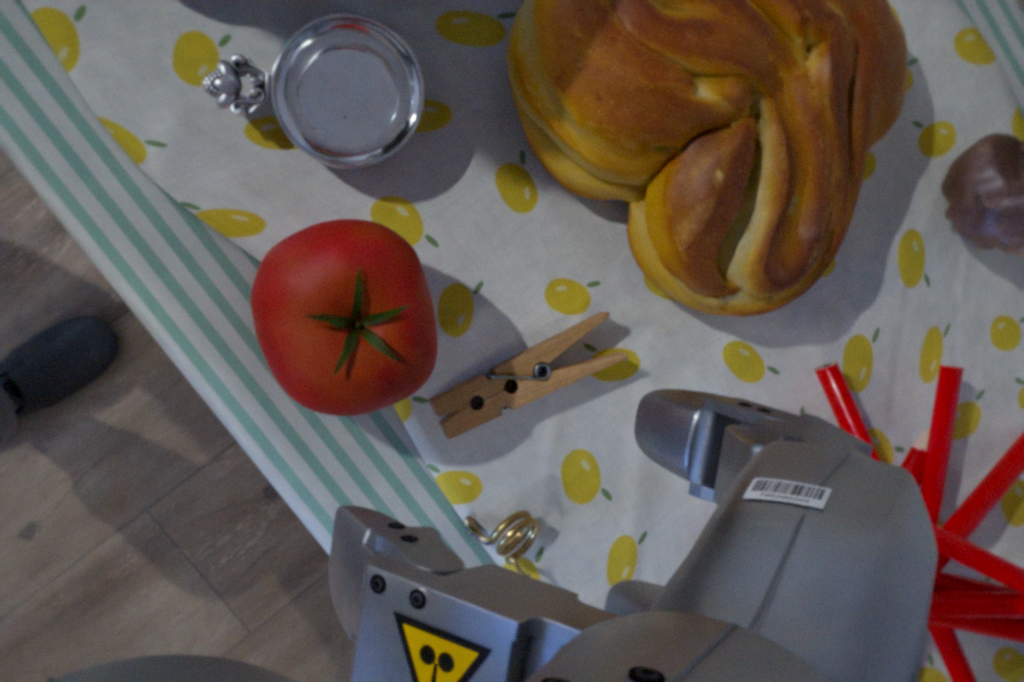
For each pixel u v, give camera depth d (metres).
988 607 0.399
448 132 0.372
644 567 0.402
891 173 0.422
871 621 0.155
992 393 0.440
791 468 0.192
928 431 0.425
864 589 0.159
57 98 0.337
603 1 0.336
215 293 0.354
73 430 1.165
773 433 0.237
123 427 1.179
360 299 0.310
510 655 0.177
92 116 0.340
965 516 0.411
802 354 0.415
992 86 0.432
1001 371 0.440
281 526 1.233
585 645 0.136
